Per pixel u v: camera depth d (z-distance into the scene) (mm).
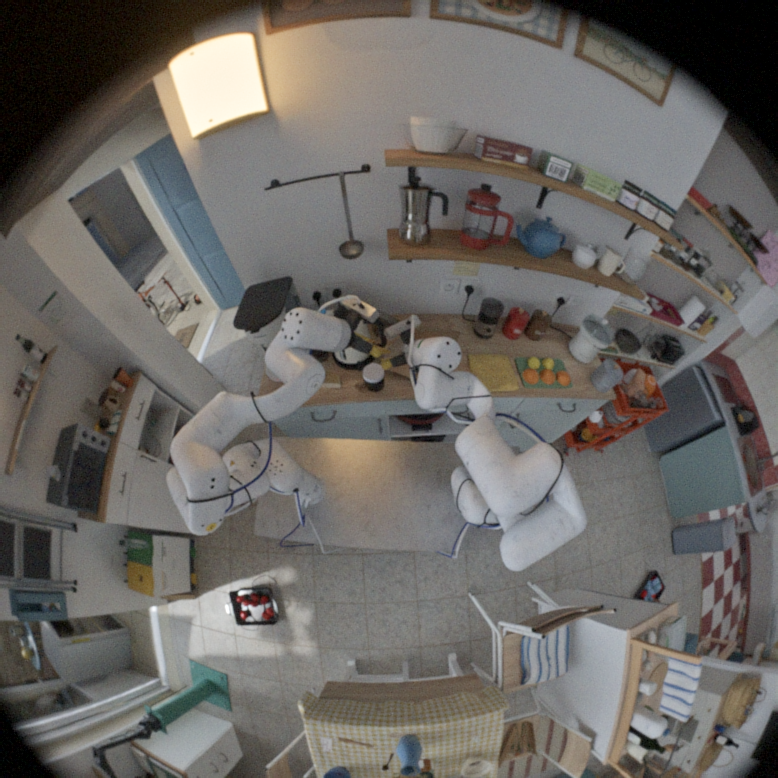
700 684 589
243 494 560
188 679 1162
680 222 447
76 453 638
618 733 412
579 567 1533
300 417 1053
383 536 916
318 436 1264
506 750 727
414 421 1366
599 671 709
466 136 362
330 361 1002
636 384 1162
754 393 854
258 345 2177
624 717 437
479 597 1498
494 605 1476
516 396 964
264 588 1493
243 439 1857
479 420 441
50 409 589
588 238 629
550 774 838
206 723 939
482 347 1030
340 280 888
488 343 1039
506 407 1076
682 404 1378
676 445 1668
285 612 1450
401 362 630
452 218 649
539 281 883
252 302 699
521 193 523
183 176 836
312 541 905
